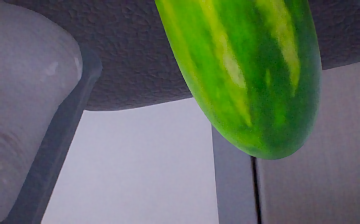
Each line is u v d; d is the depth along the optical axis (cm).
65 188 32.6
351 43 17.1
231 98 11.4
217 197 30.0
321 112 30.4
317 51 11.7
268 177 29.6
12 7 6.8
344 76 31.0
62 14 16.0
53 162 5.6
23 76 6.0
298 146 12.1
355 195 28.2
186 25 11.3
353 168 28.8
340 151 29.3
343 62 17.9
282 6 11.1
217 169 30.6
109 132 33.4
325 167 29.1
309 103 11.6
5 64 6.0
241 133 11.7
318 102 11.9
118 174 32.2
